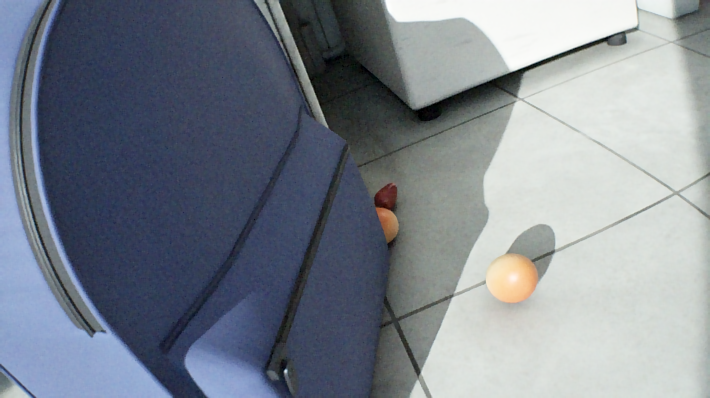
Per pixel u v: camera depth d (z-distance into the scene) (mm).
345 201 410
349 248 392
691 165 507
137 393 235
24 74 184
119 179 214
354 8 857
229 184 288
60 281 193
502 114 735
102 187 207
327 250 355
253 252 291
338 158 420
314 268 330
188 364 236
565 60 825
